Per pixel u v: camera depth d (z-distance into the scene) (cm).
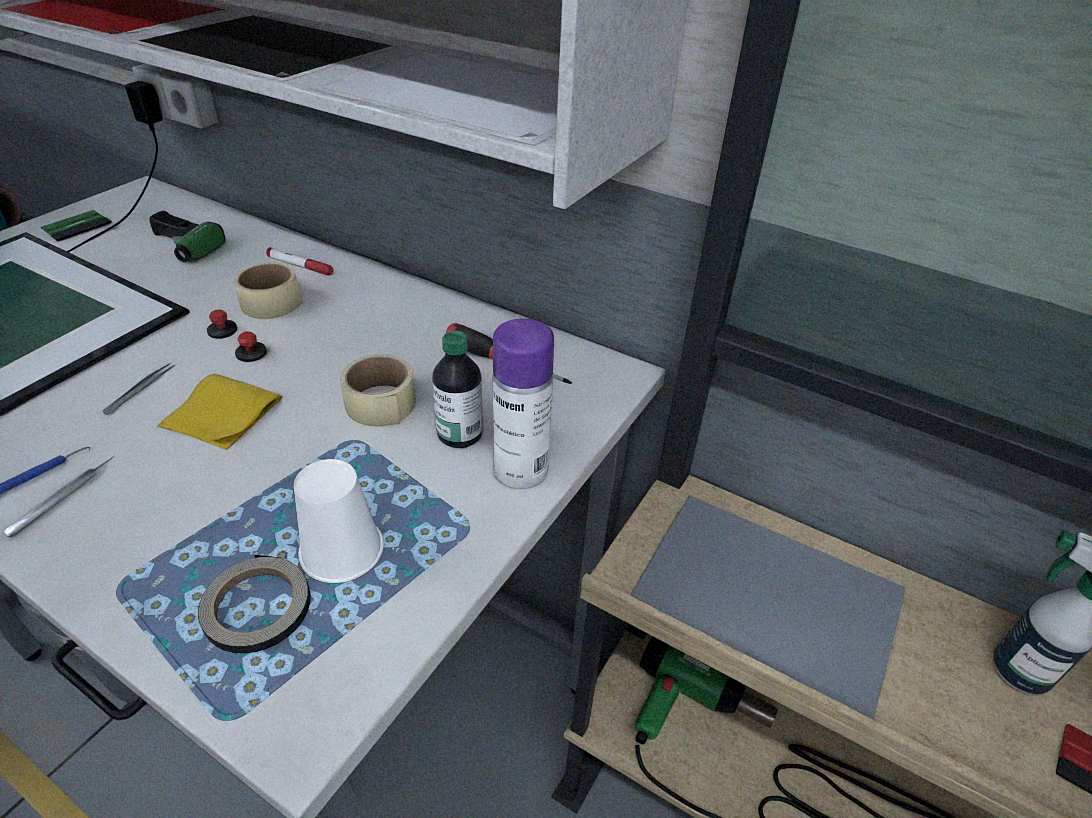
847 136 75.6
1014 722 82.9
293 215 132.9
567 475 86.9
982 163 70.3
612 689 129.5
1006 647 85.8
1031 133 66.8
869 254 81.2
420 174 110.7
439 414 86.8
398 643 68.8
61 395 94.6
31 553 75.0
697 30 77.8
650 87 76.4
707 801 115.2
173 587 72.4
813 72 74.0
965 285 77.5
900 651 89.7
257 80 82.5
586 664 108.0
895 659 88.8
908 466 93.4
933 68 68.2
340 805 69.8
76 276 116.0
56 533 77.1
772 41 69.0
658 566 98.2
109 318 107.2
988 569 95.3
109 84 141.2
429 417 94.0
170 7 108.4
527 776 146.0
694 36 78.3
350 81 82.3
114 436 89.0
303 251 126.5
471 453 89.2
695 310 90.7
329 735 61.8
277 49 91.8
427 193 112.1
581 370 103.0
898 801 115.4
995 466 86.9
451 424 86.8
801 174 80.4
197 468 85.4
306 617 70.4
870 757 121.5
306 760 60.1
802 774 119.0
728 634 90.5
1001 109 67.1
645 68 73.6
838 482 100.7
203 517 79.7
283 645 68.0
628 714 126.0
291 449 88.5
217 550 76.2
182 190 144.1
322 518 68.8
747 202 80.1
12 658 160.6
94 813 136.8
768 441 103.3
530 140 69.9
